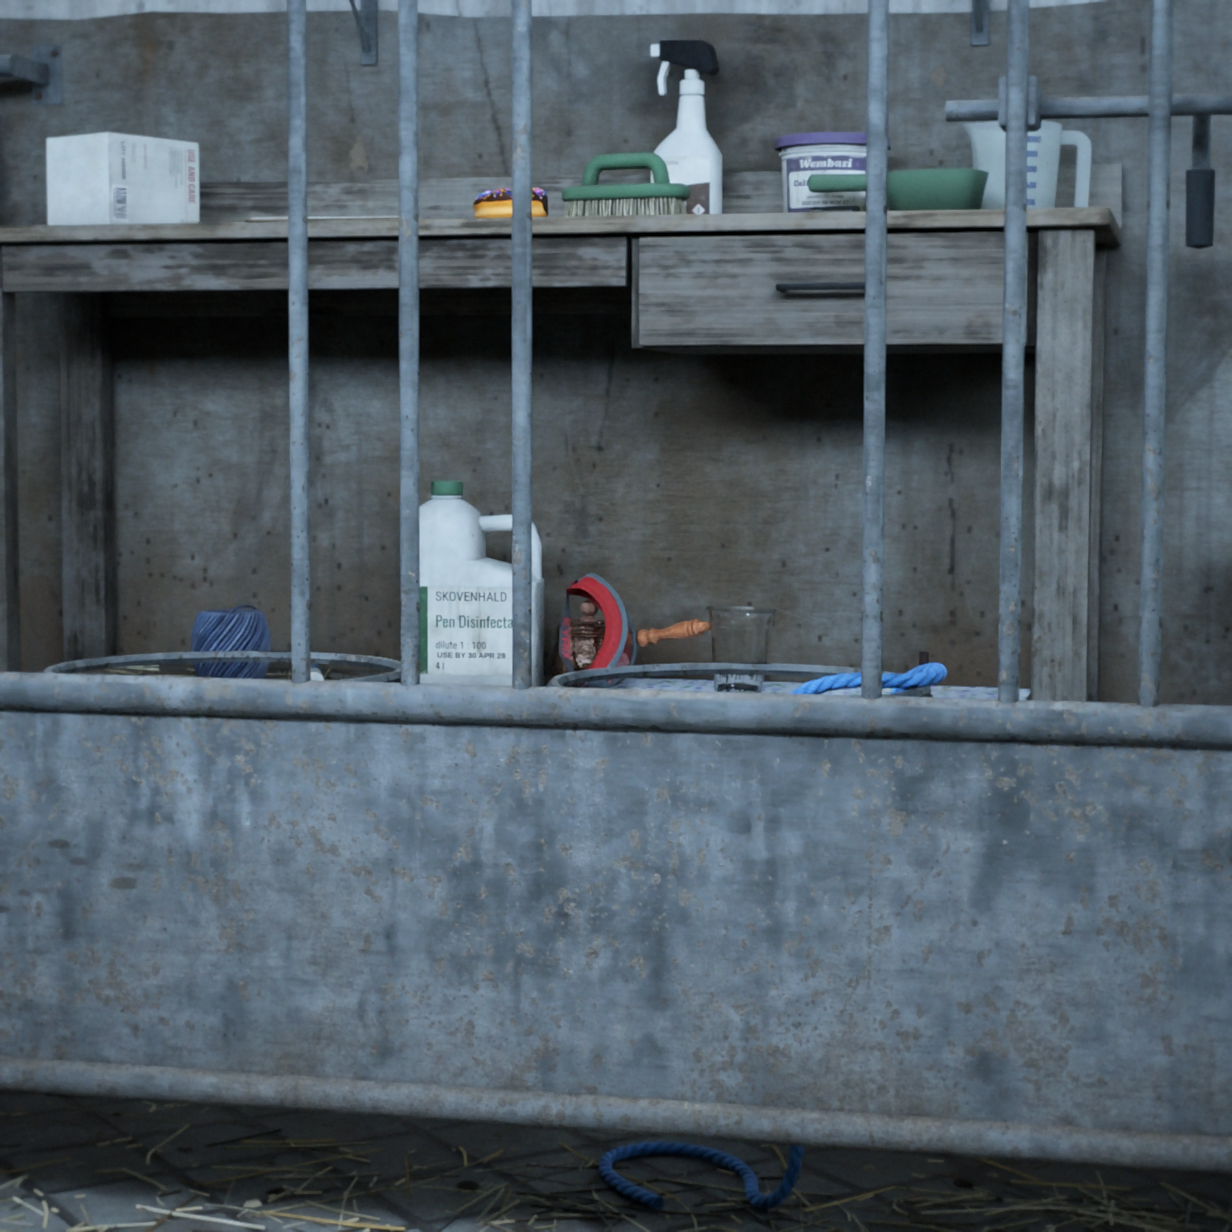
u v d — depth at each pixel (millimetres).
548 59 3675
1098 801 1637
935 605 3604
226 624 3572
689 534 3679
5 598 3526
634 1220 1880
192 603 3867
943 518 3592
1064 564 3184
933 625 3607
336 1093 1764
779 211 3592
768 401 3638
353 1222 1868
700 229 3240
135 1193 1942
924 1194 1945
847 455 3617
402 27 1702
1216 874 1623
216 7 3789
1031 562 3568
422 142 3728
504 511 3741
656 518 3689
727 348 3317
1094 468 3479
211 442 3840
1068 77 3507
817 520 3634
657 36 3636
